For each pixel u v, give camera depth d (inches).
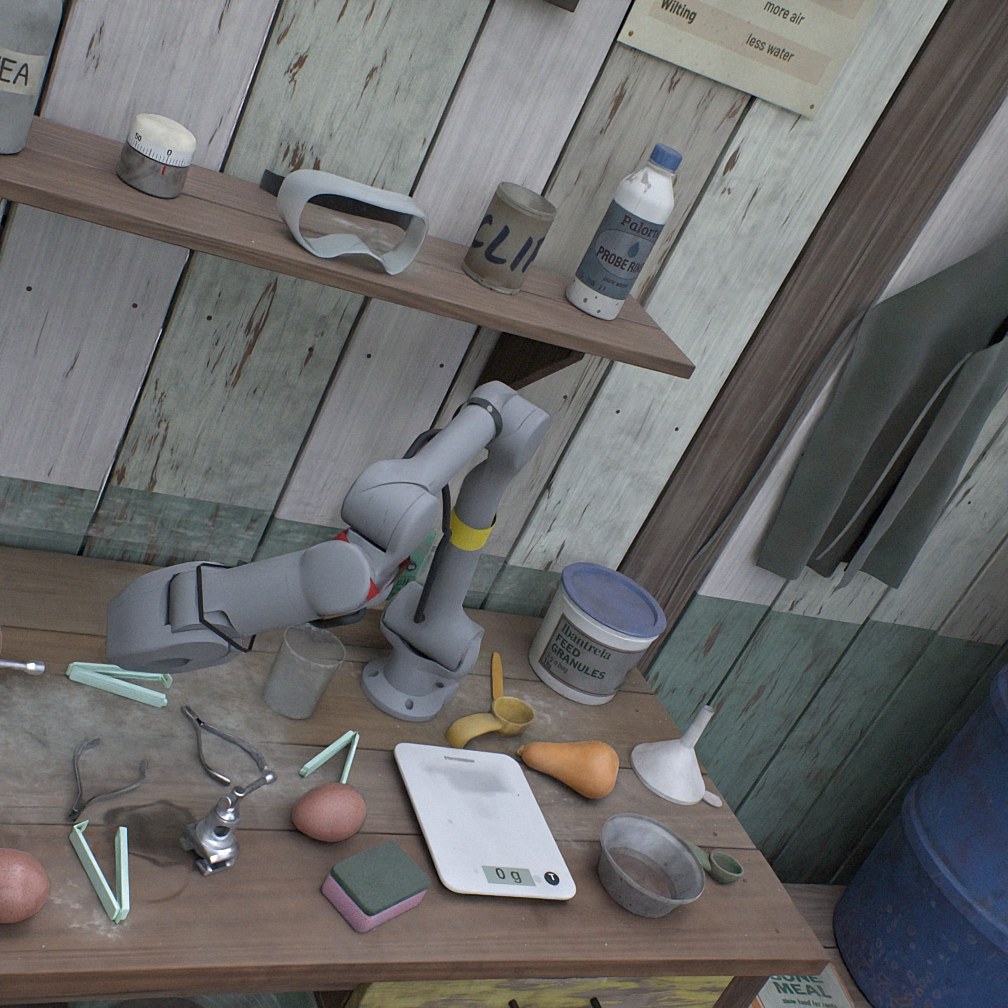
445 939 57.90
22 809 54.17
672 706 92.88
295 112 60.39
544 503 78.43
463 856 61.34
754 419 80.48
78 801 55.19
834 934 98.49
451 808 63.63
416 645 68.01
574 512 79.64
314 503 72.70
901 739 104.46
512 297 63.55
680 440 79.34
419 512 50.32
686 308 74.04
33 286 60.74
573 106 64.90
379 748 66.20
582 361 73.59
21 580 65.26
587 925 62.31
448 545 63.47
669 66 65.52
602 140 66.47
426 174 64.20
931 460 81.55
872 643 96.56
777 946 66.92
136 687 61.51
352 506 50.79
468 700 72.41
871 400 80.66
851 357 80.34
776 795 103.01
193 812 57.73
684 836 70.89
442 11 60.18
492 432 54.76
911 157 73.63
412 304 59.12
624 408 76.49
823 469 82.87
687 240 71.54
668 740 77.56
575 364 73.54
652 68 65.26
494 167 65.23
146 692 61.53
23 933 49.68
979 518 92.76
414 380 70.48
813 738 100.55
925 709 103.30
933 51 70.34
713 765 98.21
